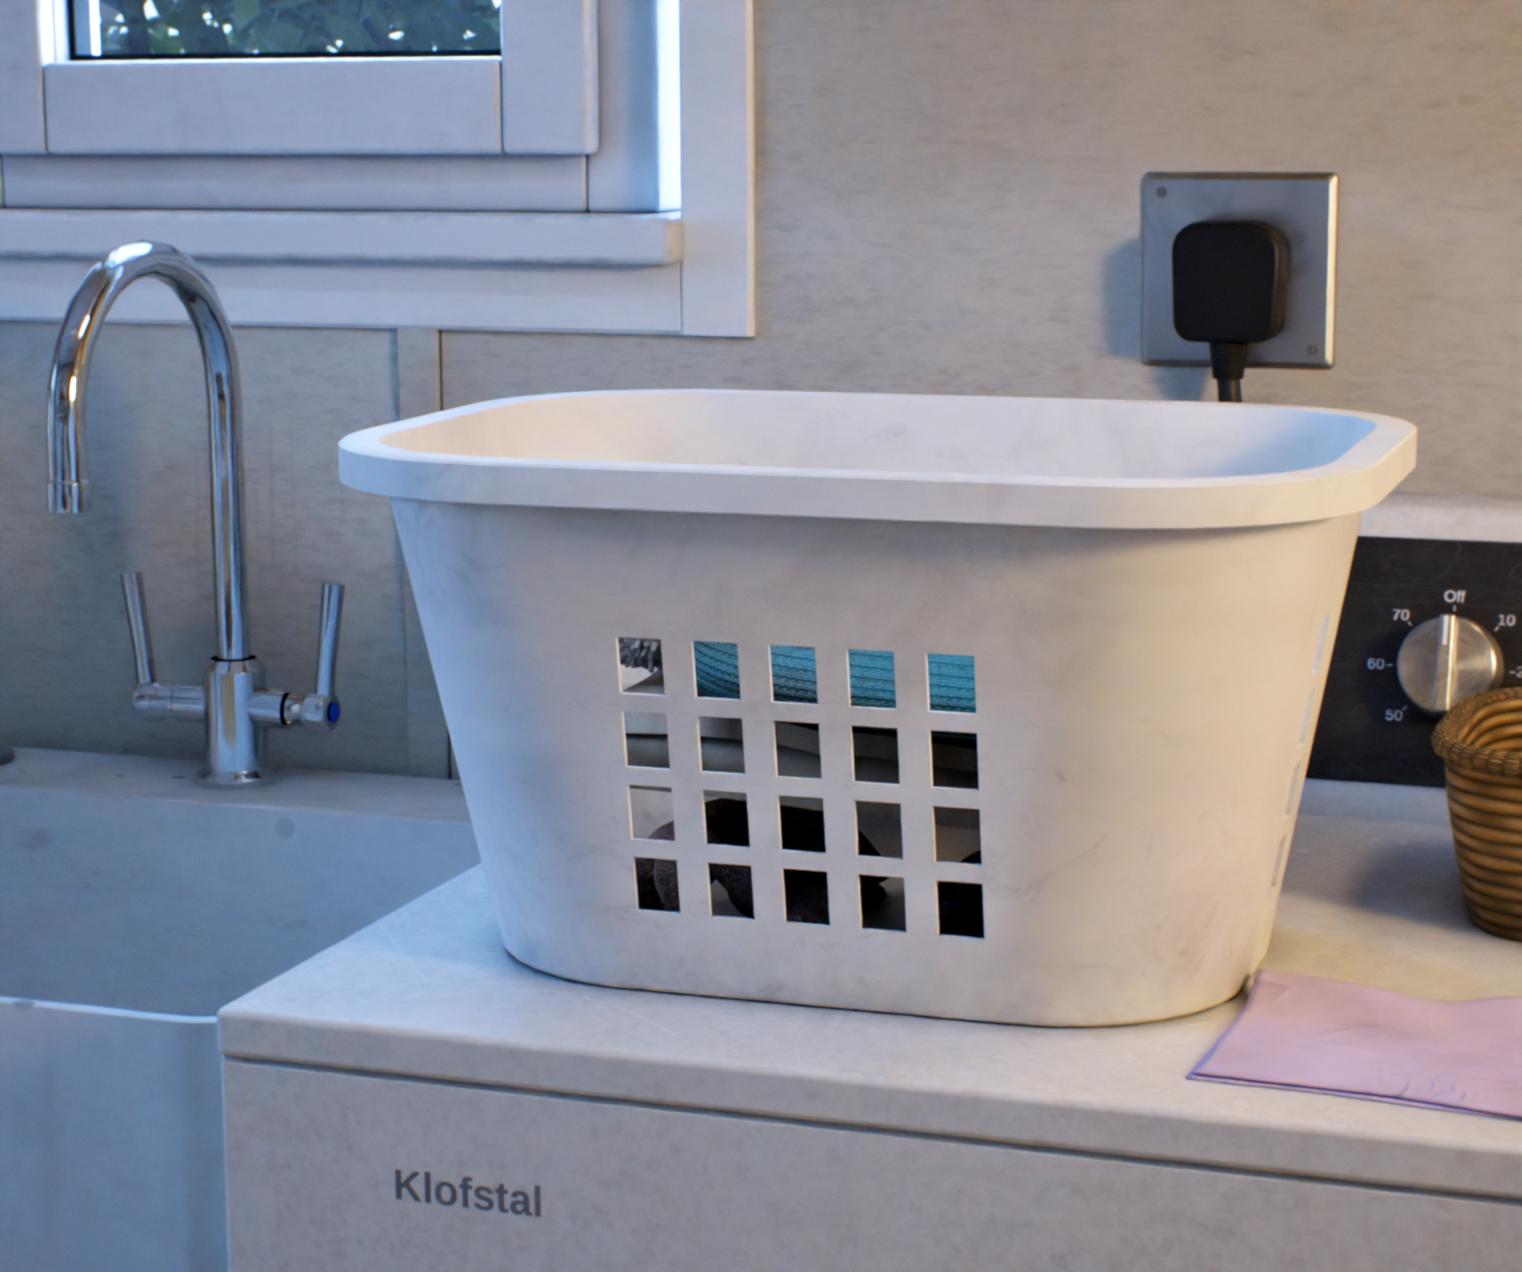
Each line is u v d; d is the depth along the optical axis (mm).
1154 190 1839
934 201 1890
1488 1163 1159
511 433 1523
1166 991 1304
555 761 1336
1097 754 1255
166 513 2110
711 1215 1275
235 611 2011
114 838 2002
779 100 1914
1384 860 1584
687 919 1340
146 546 2119
